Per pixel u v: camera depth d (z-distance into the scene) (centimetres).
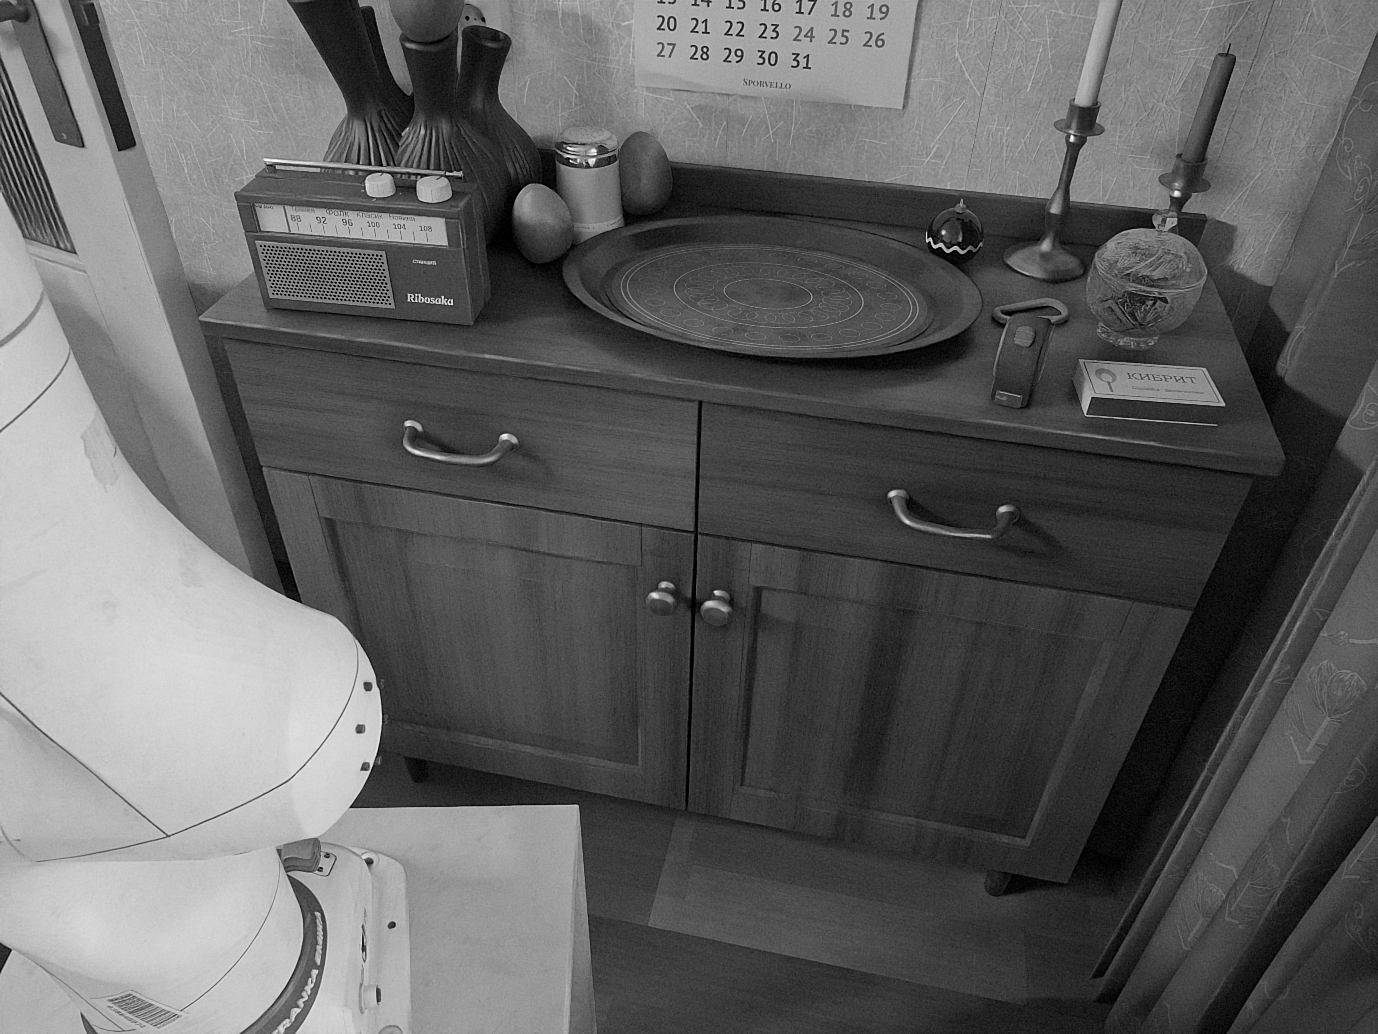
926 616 105.3
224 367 156.4
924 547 98.8
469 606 117.9
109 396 133.5
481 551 112.7
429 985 69.1
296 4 91.4
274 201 92.6
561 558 111.0
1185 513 90.4
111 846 40.1
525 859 76.6
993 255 112.8
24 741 37.3
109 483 36.1
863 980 131.4
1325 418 97.7
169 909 47.9
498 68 103.4
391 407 101.8
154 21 124.5
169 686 37.5
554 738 130.4
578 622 115.8
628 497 102.6
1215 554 92.4
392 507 110.4
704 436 96.0
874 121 114.2
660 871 142.7
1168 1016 100.9
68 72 99.6
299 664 40.8
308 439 106.8
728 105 116.5
